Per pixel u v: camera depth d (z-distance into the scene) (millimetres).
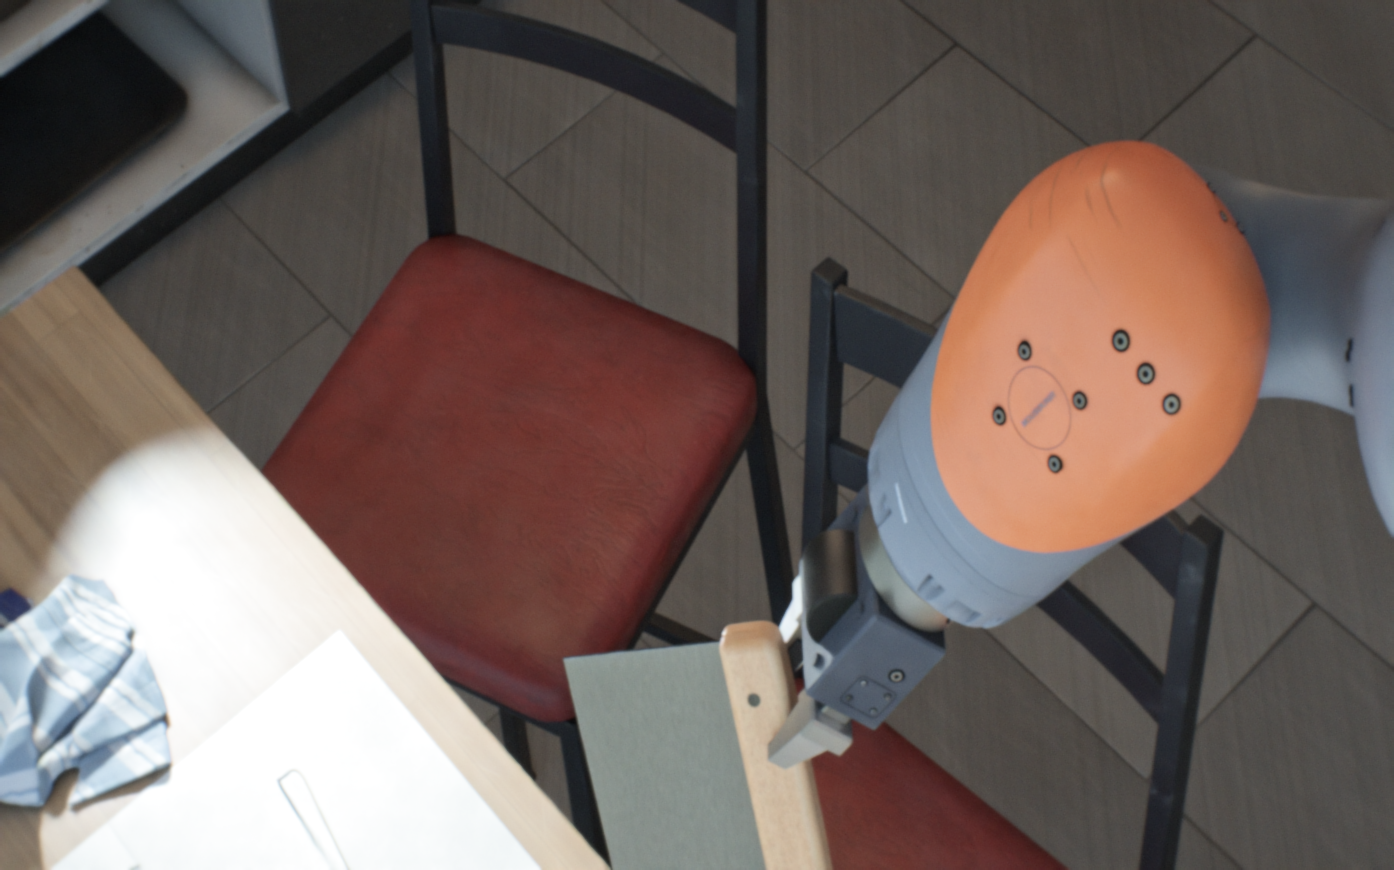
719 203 3761
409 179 3846
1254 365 1132
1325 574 3287
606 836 1392
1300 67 3820
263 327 3696
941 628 1267
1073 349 1124
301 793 1873
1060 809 3120
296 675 1934
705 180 3790
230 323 3706
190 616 1976
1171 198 1118
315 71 3787
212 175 3830
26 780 1878
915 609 1252
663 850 1388
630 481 2415
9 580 2012
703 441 2443
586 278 3697
